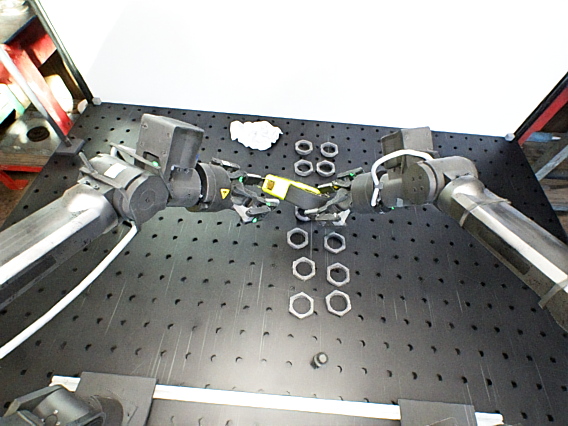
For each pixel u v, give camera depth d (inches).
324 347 24.18
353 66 33.49
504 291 27.62
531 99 35.23
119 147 13.56
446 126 39.23
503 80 33.58
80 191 11.34
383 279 27.71
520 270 11.29
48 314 10.59
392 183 18.67
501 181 35.33
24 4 41.34
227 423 21.47
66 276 26.41
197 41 32.44
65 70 65.89
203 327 24.59
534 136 68.29
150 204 13.37
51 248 10.13
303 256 28.62
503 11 28.11
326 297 25.94
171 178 15.30
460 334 25.27
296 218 31.01
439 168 14.93
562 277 10.02
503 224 12.05
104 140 36.02
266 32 31.17
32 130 61.99
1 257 9.34
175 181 15.39
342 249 28.76
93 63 35.44
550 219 32.67
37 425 13.37
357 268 28.20
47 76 67.30
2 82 44.10
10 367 22.34
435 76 33.76
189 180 16.01
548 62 31.63
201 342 23.94
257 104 38.51
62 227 10.50
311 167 34.34
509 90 34.51
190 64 34.67
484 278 28.26
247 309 26.04
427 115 38.05
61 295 25.47
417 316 25.95
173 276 26.89
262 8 29.35
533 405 22.62
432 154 17.47
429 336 25.06
